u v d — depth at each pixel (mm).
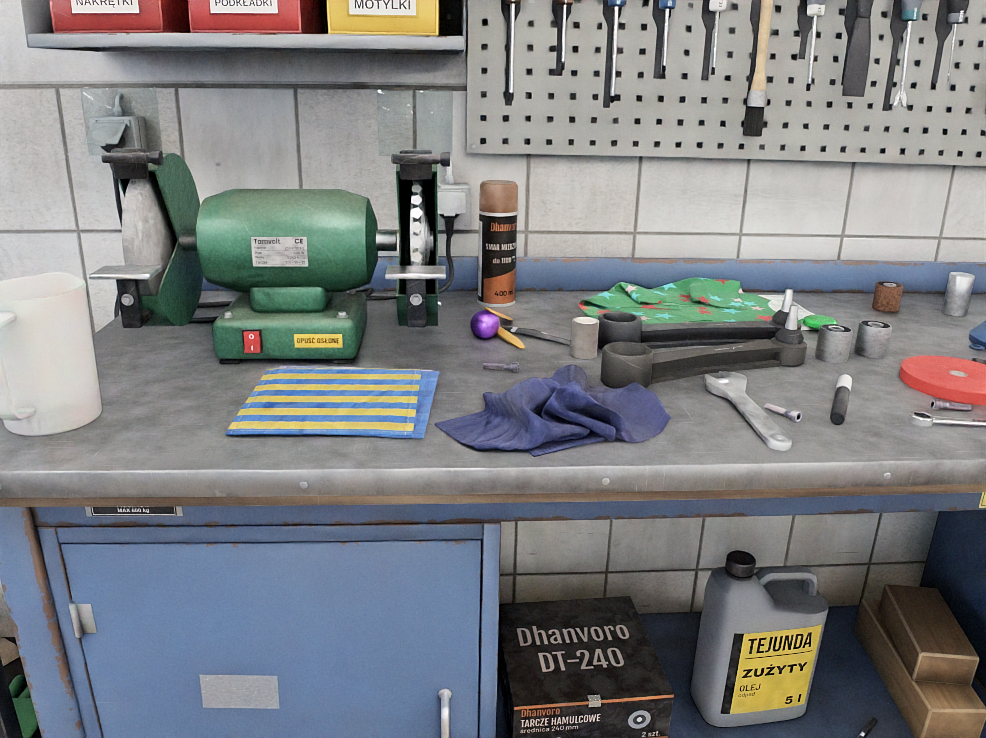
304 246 998
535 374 1025
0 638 1484
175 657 888
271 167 1356
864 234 1465
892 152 1393
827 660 1465
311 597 871
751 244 1458
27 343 784
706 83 1332
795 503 868
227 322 1016
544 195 1402
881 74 1344
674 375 1015
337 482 771
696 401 950
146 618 867
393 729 945
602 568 1688
